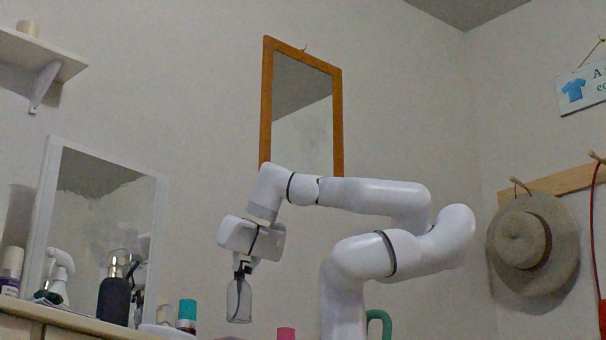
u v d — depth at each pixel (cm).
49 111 252.7
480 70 371.7
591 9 337.4
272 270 273.7
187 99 283.2
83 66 248.7
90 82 264.8
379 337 286.7
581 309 296.6
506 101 354.5
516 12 367.2
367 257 189.2
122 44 277.7
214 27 303.3
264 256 219.9
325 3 342.2
